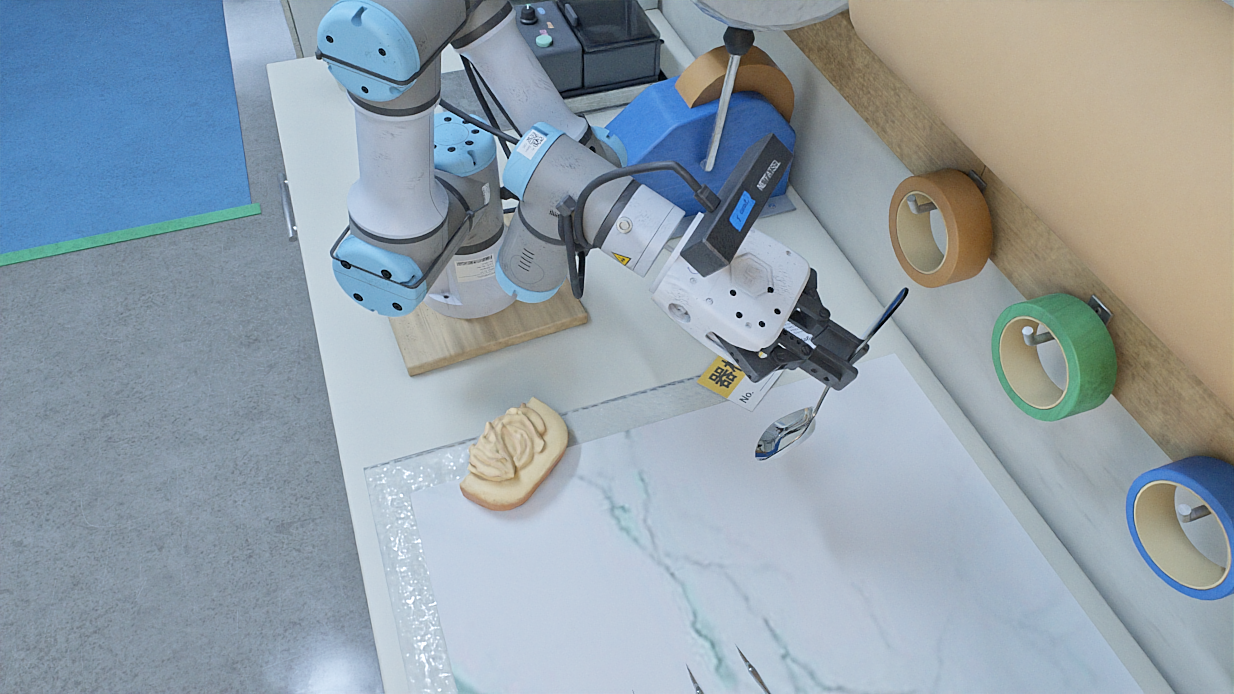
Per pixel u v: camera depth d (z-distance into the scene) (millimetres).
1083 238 405
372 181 771
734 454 927
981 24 437
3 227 2287
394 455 916
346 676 1563
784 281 710
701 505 886
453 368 994
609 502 886
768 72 1068
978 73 440
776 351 702
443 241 848
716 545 858
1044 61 408
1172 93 365
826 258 1128
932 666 786
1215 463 637
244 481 1816
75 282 2170
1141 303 386
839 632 804
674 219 700
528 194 707
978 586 837
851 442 941
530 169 694
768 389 983
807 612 815
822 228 1165
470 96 1334
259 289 2171
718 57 1065
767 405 970
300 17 2375
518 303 1040
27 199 2360
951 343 975
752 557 850
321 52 662
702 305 682
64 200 2361
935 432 953
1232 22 379
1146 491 670
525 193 708
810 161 1171
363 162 762
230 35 2920
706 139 1082
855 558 853
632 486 899
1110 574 828
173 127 2582
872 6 507
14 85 2698
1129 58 381
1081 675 784
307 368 2014
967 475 918
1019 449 909
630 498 889
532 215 724
